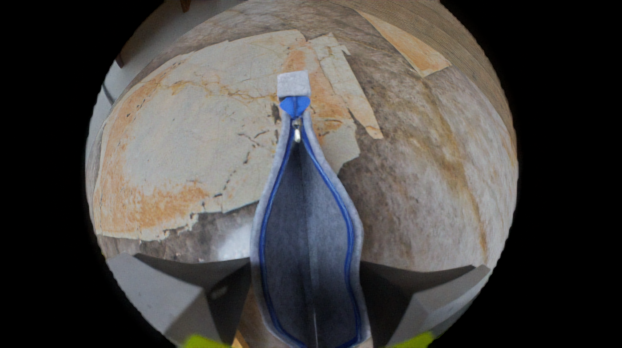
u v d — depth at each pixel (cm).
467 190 16.4
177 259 15.0
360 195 17.0
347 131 19.5
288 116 11.3
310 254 14.4
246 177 18.0
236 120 20.5
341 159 18.3
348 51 24.9
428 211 16.0
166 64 27.6
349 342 6.8
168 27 53.6
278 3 34.9
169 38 59.9
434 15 19.3
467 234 14.5
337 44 25.7
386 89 21.7
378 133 19.3
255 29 28.8
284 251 12.2
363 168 17.9
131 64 49.3
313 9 32.1
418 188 16.9
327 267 12.1
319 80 22.4
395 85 22.1
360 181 17.5
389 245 15.1
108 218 16.1
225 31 29.8
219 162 18.7
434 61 25.2
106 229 15.4
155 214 16.7
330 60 24.0
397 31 28.8
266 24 29.5
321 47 25.3
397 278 5.7
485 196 15.8
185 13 54.8
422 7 19.8
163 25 49.7
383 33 27.8
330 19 29.7
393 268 7.2
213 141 19.6
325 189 11.8
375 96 21.3
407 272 6.2
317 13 31.0
